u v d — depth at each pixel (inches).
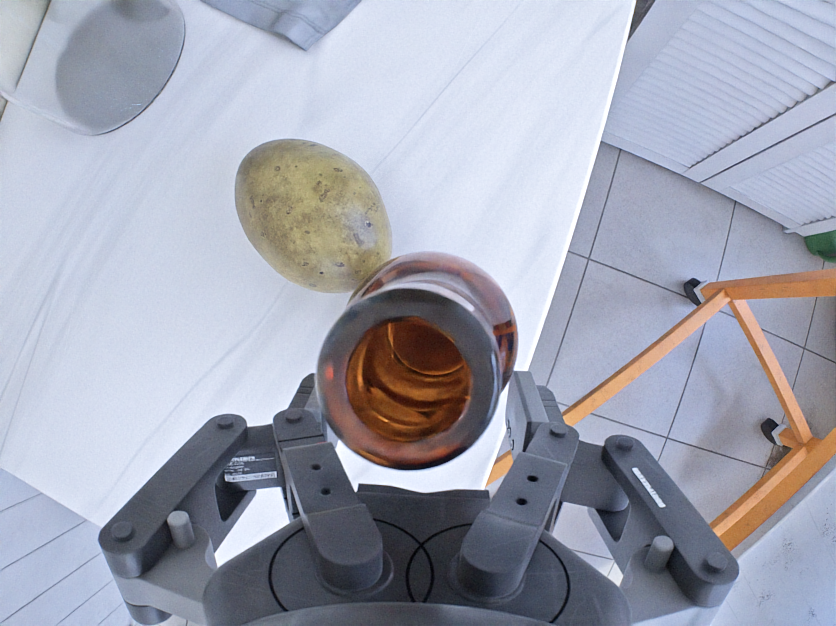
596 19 11.81
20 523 24.72
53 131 12.16
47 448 12.20
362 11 11.94
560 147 11.86
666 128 35.47
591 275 45.48
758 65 22.62
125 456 12.13
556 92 11.85
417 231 11.94
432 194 11.93
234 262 12.03
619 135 39.87
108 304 12.12
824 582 12.79
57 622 30.51
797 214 38.35
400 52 11.93
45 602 28.61
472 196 11.91
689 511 4.24
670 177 45.27
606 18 11.81
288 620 2.20
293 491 4.33
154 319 12.09
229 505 5.13
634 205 45.36
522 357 11.90
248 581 3.38
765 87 24.30
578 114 11.84
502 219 11.89
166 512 3.88
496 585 3.33
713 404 45.26
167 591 3.42
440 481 11.95
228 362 12.05
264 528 12.05
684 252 45.27
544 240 11.87
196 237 12.06
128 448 12.13
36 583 27.25
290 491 4.64
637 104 33.64
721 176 38.47
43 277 12.17
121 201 12.10
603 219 45.44
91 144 12.12
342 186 9.43
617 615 3.24
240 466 5.24
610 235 45.43
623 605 3.35
